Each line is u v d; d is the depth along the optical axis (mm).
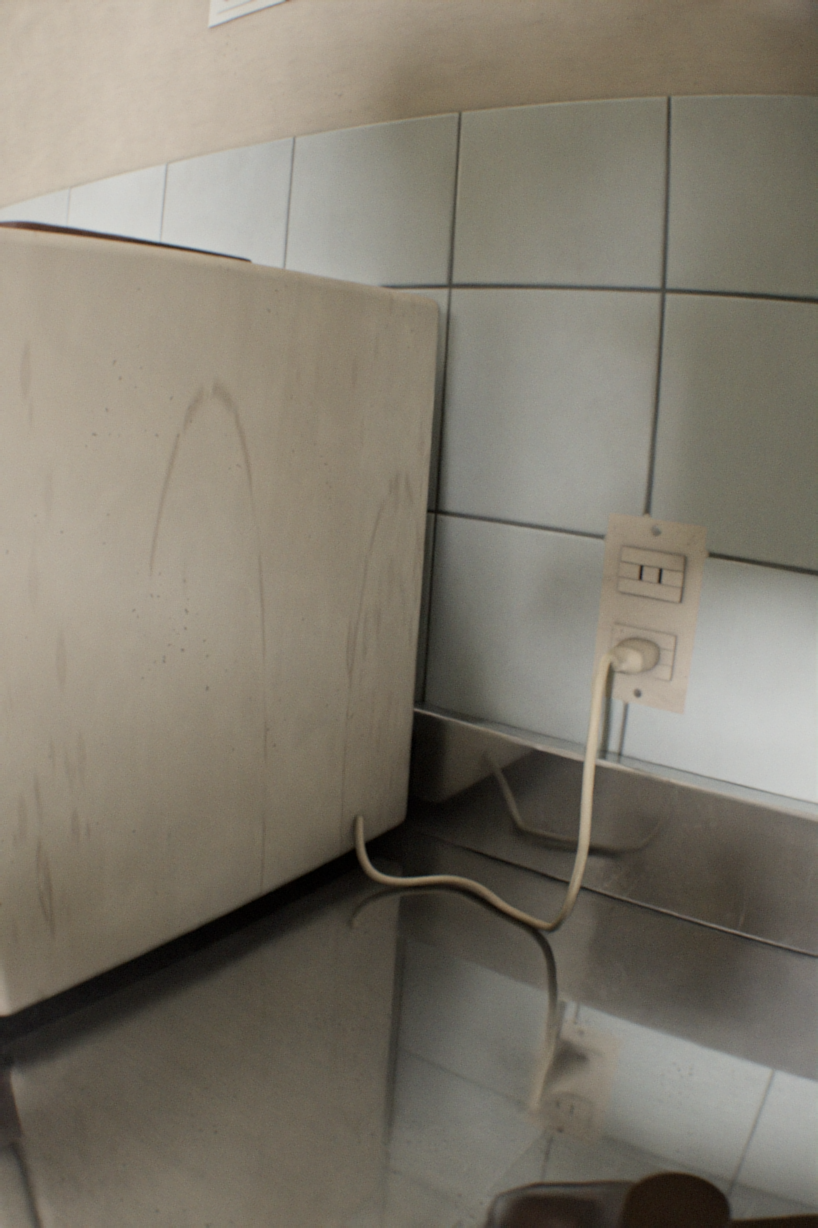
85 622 400
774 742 533
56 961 410
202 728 470
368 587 565
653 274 538
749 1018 450
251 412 461
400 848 644
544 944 528
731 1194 323
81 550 392
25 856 389
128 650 423
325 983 479
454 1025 448
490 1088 399
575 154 554
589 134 545
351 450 530
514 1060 420
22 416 355
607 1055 424
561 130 556
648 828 563
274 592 498
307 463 502
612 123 535
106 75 812
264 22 689
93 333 375
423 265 632
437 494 653
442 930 540
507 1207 322
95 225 834
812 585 509
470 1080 405
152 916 460
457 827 648
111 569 407
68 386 371
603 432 574
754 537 526
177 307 410
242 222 724
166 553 432
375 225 650
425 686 679
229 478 457
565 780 594
